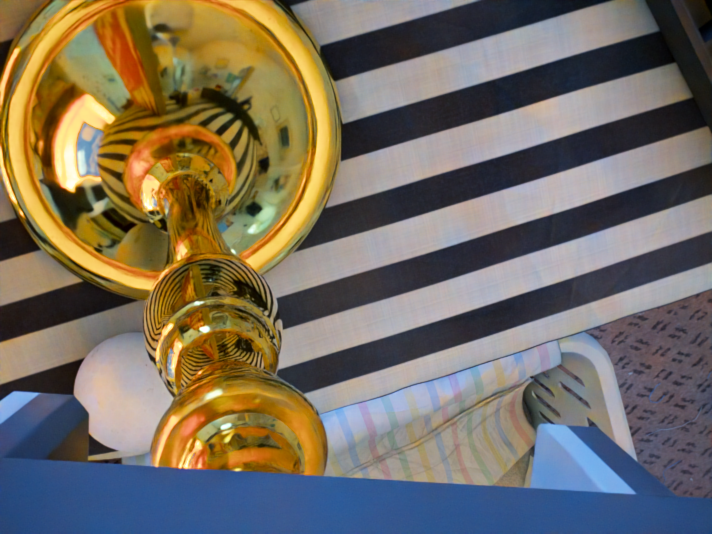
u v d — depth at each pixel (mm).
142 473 59
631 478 102
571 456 110
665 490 99
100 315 379
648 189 409
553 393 1372
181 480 58
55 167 345
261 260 374
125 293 369
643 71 390
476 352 419
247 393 155
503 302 413
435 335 411
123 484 57
